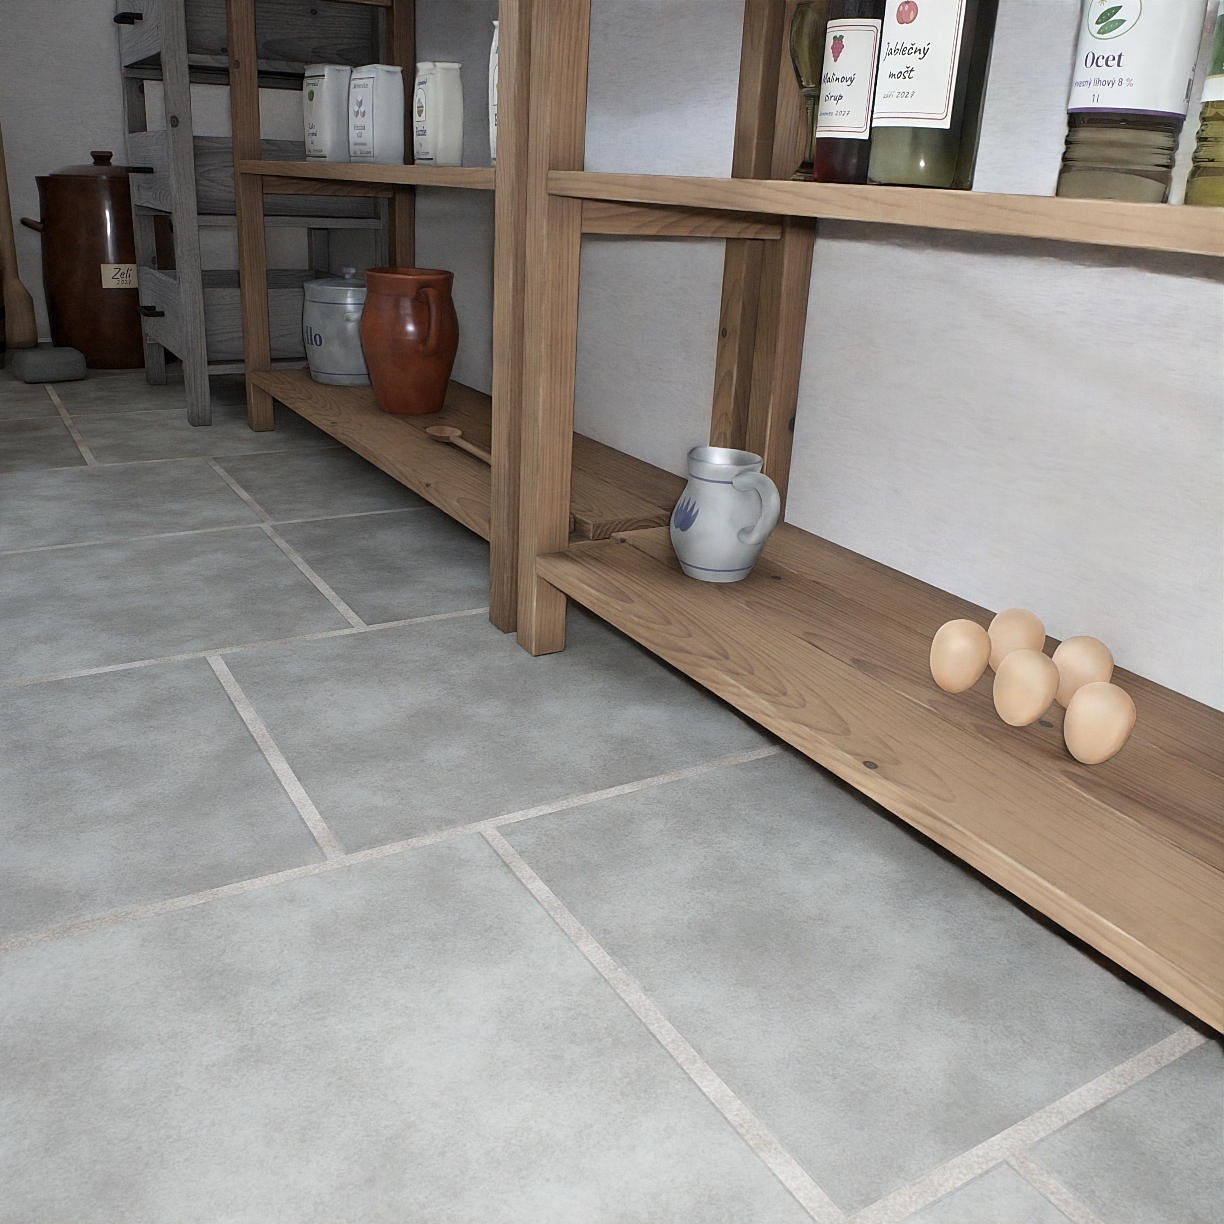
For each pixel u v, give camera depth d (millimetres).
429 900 808
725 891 839
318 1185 573
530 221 1081
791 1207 576
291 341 2270
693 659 949
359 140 1753
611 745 1046
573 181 1001
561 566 1146
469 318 2046
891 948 785
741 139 1246
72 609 1282
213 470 1890
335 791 942
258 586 1384
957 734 835
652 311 1532
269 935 760
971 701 891
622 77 1509
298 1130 606
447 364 1799
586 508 1351
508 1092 641
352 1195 568
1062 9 929
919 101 784
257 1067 647
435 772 981
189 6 1966
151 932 755
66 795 909
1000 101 998
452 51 1946
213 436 2122
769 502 1054
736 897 832
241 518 1644
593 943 775
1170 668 940
